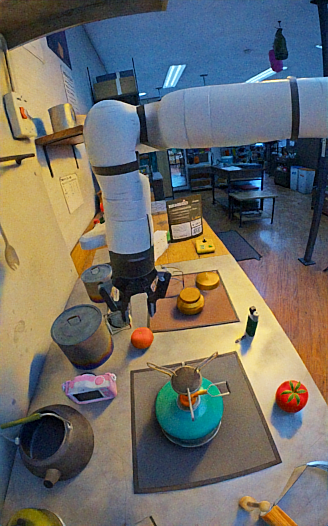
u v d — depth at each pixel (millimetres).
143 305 579
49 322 513
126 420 320
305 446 226
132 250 294
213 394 276
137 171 236
